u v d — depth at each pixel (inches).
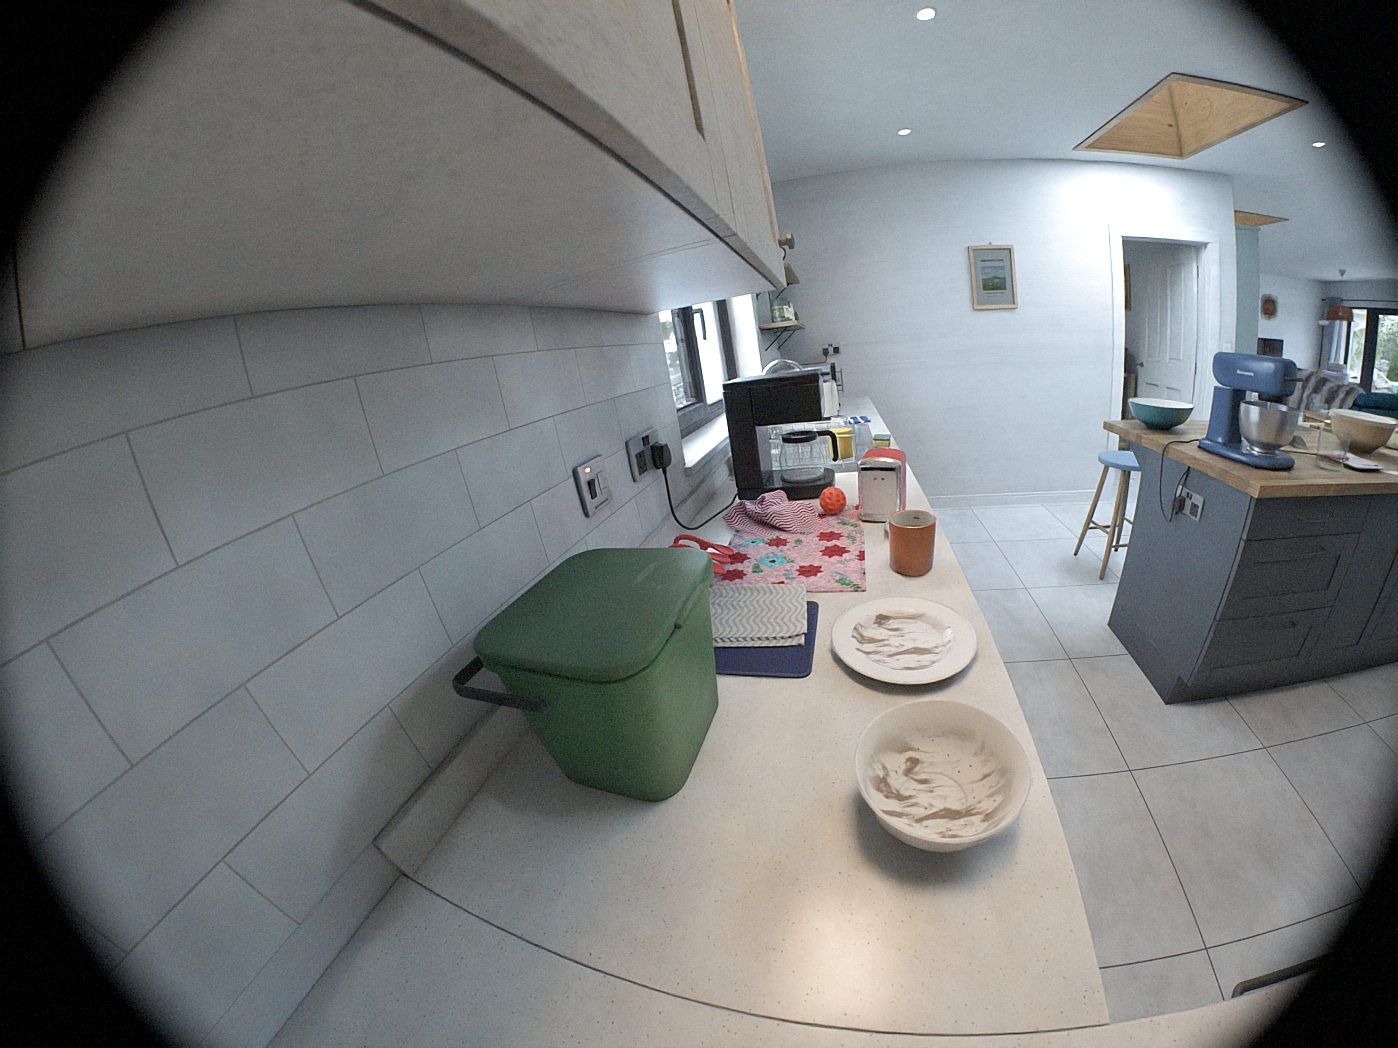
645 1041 7.68
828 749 17.00
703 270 22.42
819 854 12.71
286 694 10.14
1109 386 96.95
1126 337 128.29
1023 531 102.36
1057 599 73.89
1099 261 84.96
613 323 31.64
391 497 14.71
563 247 13.82
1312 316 146.88
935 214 94.74
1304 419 104.80
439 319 16.57
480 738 17.46
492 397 20.03
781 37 42.98
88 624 5.04
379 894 11.56
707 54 13.59
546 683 13.15
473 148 6.17
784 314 91.72
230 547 8.95
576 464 27.03
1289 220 70.32
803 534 37.59
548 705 14.29
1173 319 92.53
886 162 90.65
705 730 18.63
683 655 15.83
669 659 14.60
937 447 120.04
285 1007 6.60
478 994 8.72
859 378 119.00
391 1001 8.00
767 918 10.90
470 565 18.56
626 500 33.18
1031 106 55.66
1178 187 67.32
